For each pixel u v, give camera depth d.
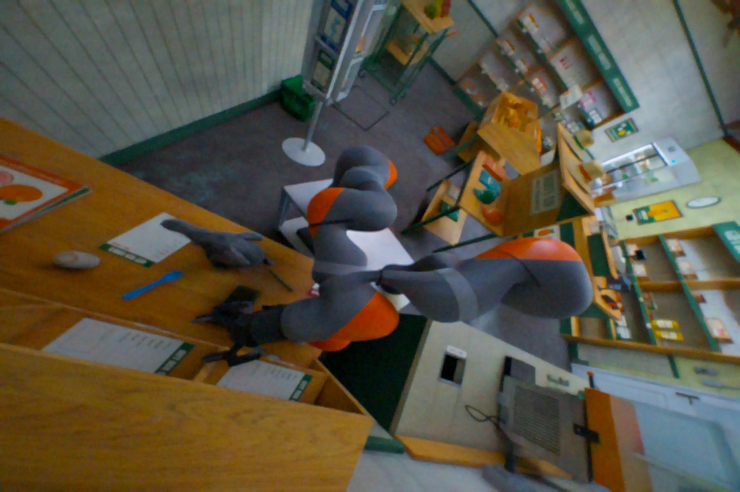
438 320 0.352
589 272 2.231
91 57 0.833
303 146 1.905
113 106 1.006
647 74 3.354
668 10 2.801
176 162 1.379
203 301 0.653
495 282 0.339
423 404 0.752
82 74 0.847
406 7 2.359
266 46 1.445
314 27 0.991
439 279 0.350
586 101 3.751
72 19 0.732
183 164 1.395
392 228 2.181
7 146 0.552
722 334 2.226
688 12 2.765
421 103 3.398
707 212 3.188
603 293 2.198
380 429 0.681
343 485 0.328
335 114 2.292
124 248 0.601
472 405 0.862
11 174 0.531
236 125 1.672
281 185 1.704
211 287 0.675
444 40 3.745
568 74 3.632
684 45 3.004
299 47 1.703
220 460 0.271
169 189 1.312
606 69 3.273
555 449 0.721
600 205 2.915
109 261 0.579
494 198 1.681
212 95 1.389
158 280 0.617
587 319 3.382
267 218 1.562
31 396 0.218
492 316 2.563
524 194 1.885
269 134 1.797
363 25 0.956
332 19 0.964
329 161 2.038
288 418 0.320
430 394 0.779
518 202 1.870
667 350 2.466
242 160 1.606
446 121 3.658
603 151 4.508
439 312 0.333
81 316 0.404
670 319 2.730
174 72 1.109
